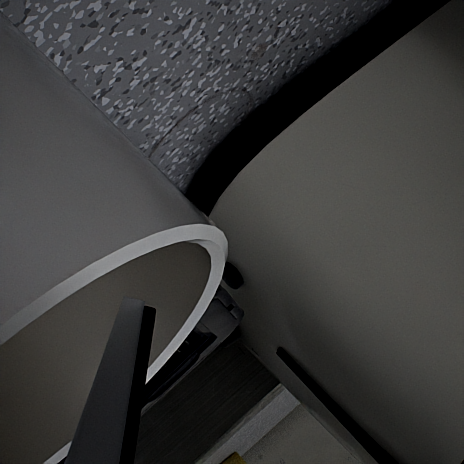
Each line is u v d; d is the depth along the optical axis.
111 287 0.194
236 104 0.379
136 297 0.191
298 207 0.380
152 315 0.137
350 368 0.385
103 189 0.138
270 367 0.467
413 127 0.389
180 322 0.186
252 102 0.389
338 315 0.375
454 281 0.365
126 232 0.133
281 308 0.399
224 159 0.392
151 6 0.279
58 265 0.126
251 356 1.089
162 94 0.326
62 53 0.264
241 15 0.324
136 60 0.296
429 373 0.362
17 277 0.124
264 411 1.161
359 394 0.392
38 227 0.129
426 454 0.381
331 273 0.375
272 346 0.440
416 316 0.364
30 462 0.187
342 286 0.373
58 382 0.195
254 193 0.386
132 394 0.125
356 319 0.372
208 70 0.337
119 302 0.193
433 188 0.378
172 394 1.068
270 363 0.461
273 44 0.361
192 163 0.392
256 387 1.077
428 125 0.390
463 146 0.387
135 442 0.120
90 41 0.269
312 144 0.386
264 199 0.384
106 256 0.129
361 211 0.376
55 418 0.192
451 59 0.404
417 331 0.363
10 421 0.191
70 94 0.156
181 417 1.060
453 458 0.368
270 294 0.399
